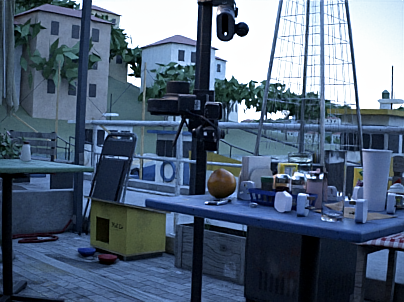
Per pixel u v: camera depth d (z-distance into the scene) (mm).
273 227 1334
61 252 4454
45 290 3325
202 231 2042
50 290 3336
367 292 3420
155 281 3746
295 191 1530
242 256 3756
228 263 3851
